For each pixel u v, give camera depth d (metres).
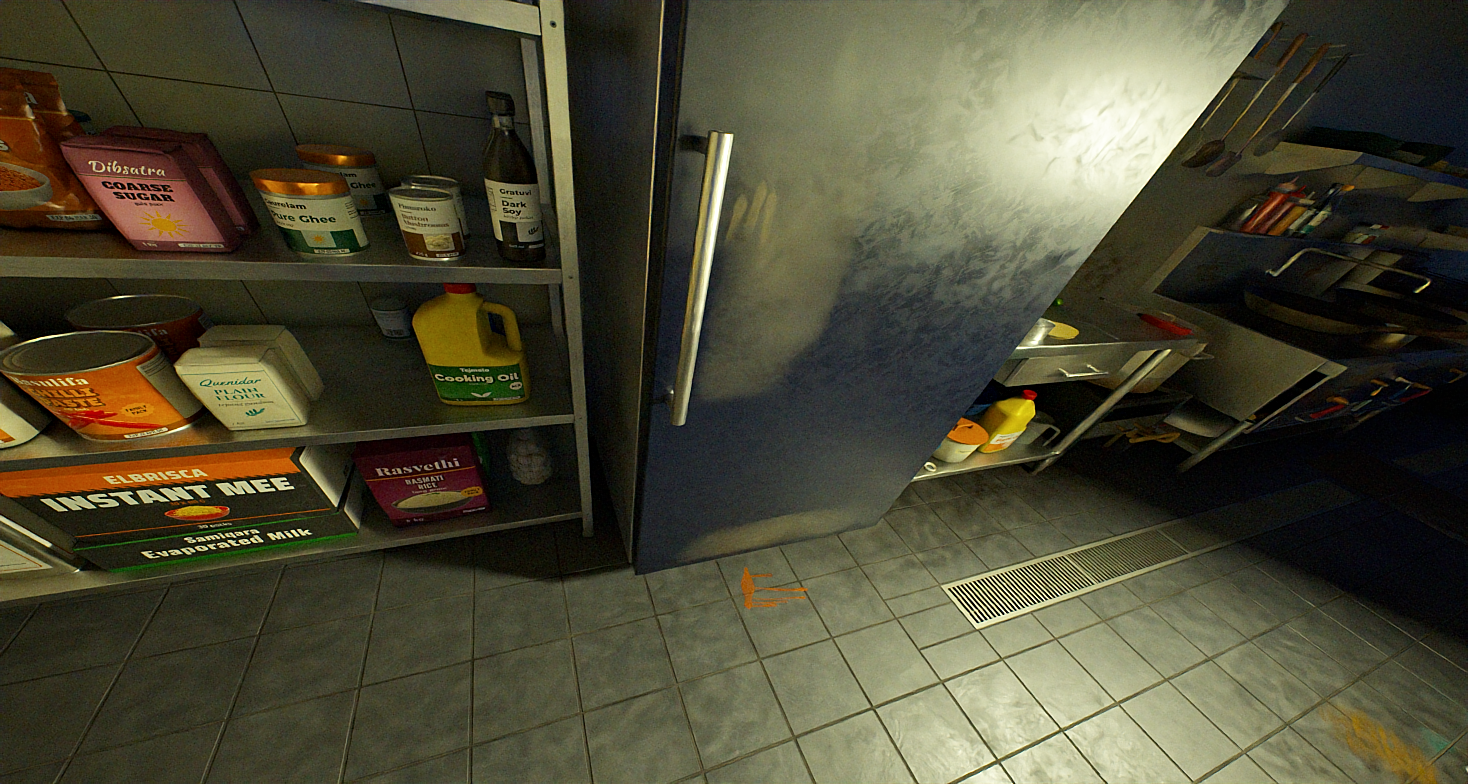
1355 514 2.147
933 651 1.285
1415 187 2.312
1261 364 1.883
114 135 0.587
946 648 1.298
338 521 1.103
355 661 1.057
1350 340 1.915
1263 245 2.179
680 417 0.709
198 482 0.906
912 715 1.139
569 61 0.955
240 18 0.782
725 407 0.813
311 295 1.130
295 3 0.788
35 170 0.582
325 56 0.844
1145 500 1.997
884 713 1.134
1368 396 2.153
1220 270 2.225
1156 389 2.037
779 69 0.457
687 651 1.186
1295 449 2.589
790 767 1.014
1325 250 2.206
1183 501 2.032
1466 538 2.114
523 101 0.980
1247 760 1.169
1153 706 1.249
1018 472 2.028
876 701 1.154
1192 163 1.625
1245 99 1.571
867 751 1.061
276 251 0.674
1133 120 0.631
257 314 1.124
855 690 1.168
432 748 0.950
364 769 0.908
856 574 1.459
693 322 0.583
